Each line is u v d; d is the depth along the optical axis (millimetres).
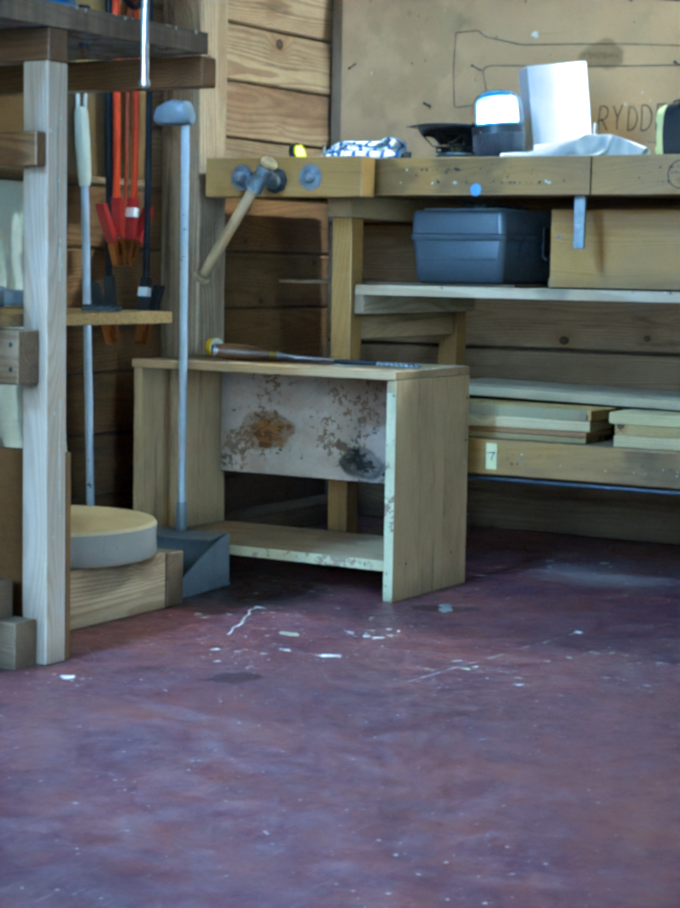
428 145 4462
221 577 3598
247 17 4273
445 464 3605
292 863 1944
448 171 3693
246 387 3907
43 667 2858
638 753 2414
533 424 3744
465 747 2428
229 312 4288
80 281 3828
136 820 2084
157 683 2764
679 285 3588
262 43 4332
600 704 2683
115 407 3952
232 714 2582
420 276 3817
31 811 2111
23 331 2795
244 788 2219
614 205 4185
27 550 2869
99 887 1859
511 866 1948
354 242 3841
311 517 4460
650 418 3622
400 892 1861
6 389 3588
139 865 1929
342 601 3467
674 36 4142
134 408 3719
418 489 3519
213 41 3998
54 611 2877
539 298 3649
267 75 4358
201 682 2776
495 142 3856
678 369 4208
